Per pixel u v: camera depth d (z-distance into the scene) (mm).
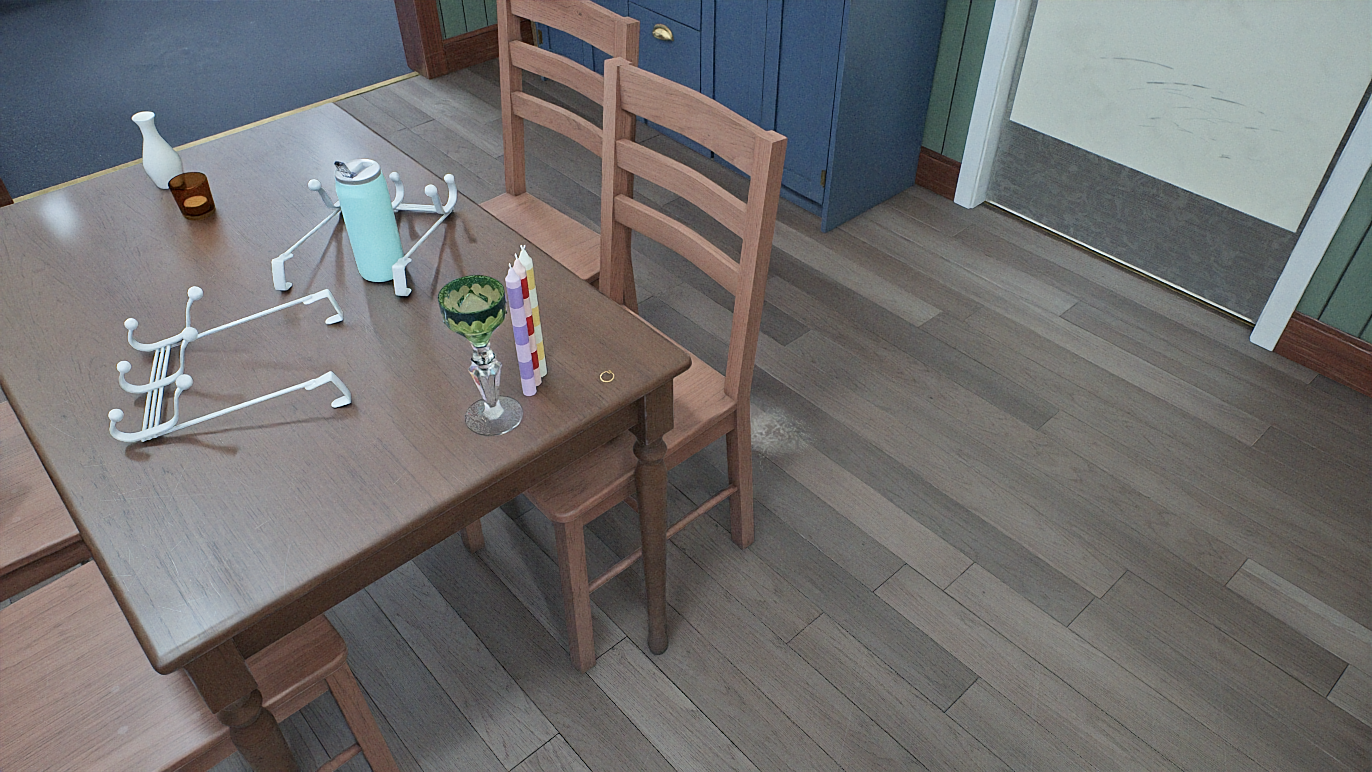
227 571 1081
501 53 2074
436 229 1613
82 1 4466
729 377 1712
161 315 1436
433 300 1463
